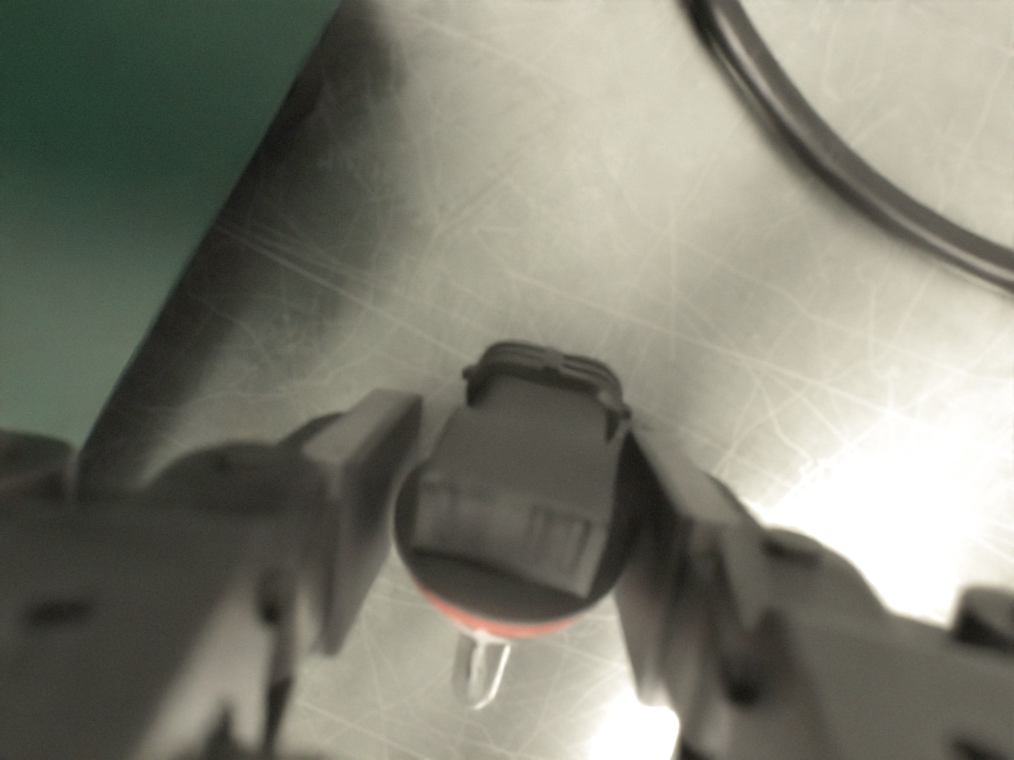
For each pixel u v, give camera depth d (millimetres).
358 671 112
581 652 108
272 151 103
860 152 94
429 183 101
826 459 100
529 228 100
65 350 81
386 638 111
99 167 68
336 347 106
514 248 101
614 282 100
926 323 96
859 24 92
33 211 64
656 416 102
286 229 104
